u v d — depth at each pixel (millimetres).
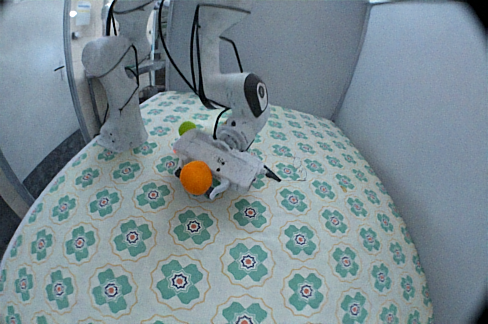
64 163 1177
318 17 657
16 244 145
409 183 429
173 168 478
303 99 1049
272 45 836
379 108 629
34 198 776
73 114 1186
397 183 496
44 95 736
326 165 617
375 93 650
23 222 199
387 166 569
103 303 174
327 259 316
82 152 465
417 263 275
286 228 376
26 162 675
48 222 241
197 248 310
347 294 245
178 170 331
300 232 370
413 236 351
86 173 395
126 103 425
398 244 342
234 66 953
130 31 304
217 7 223
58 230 241
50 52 602
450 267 141
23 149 627
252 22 748
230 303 234
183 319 198
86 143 1497
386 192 545
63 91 954
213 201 410
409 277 245
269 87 1026
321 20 667
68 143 1199
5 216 240
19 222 336
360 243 351
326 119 1112
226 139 398
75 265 204
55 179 346
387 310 190
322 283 271
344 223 402
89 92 1328
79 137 1355
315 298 245
